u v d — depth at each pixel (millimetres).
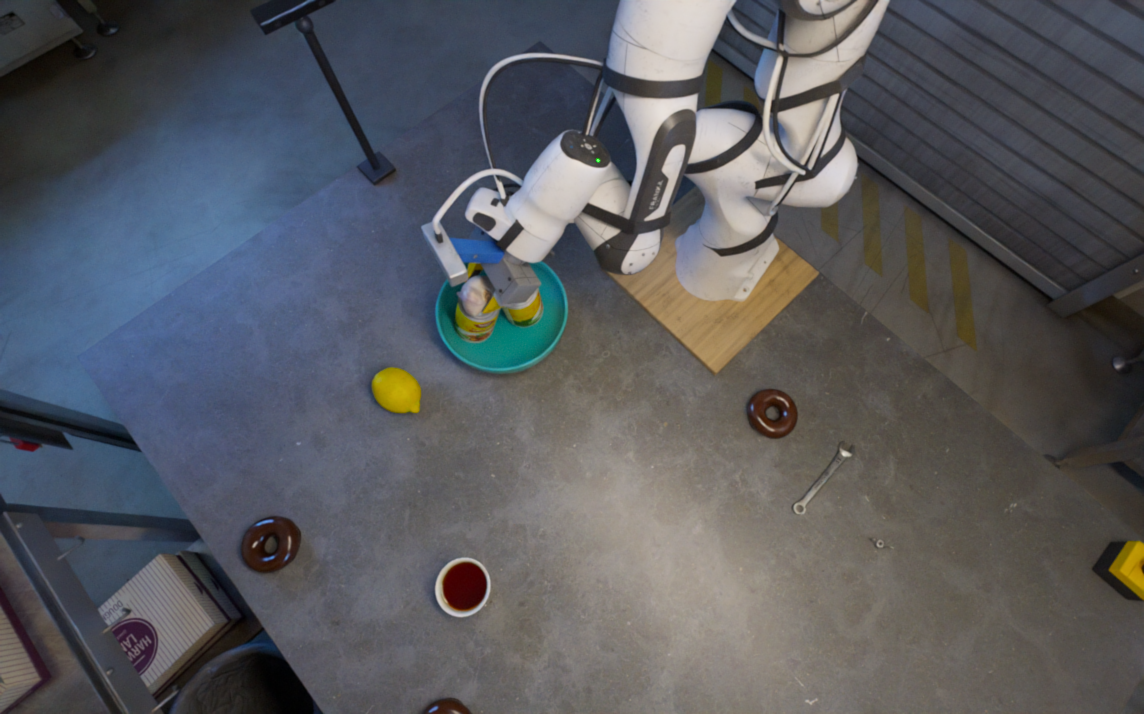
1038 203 1793
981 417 1046
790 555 958
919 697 889
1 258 1979
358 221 1168
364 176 1206
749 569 949
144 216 2045
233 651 1202
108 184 2089
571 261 1144
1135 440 1502
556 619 919
